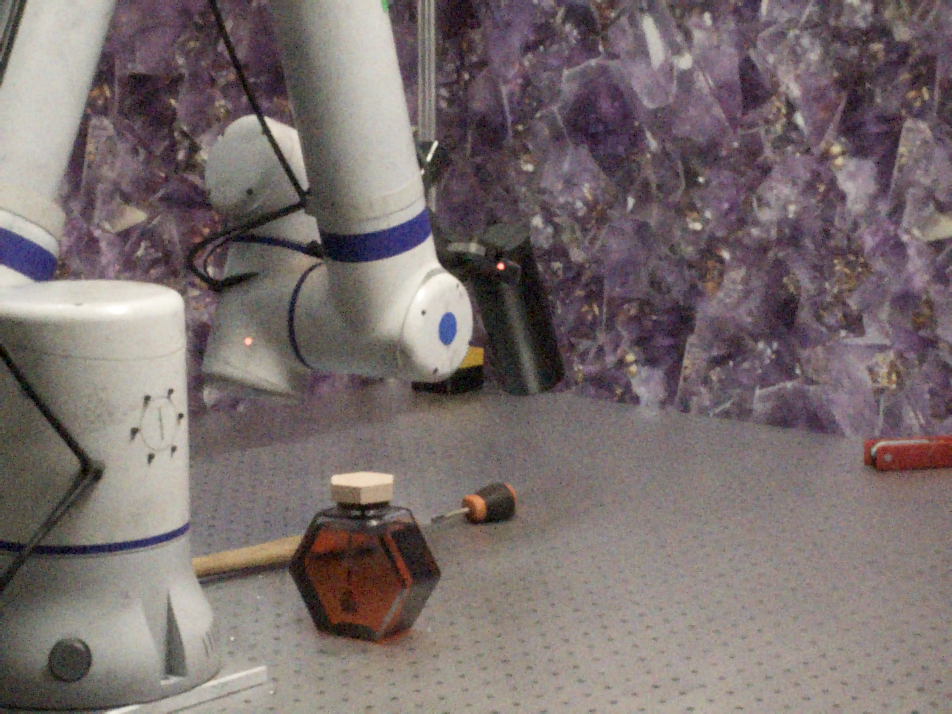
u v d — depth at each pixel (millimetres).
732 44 2653
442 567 2020
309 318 2011
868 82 2536
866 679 1688
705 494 2314
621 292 2809
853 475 2404
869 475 2404
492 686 1672
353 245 1940
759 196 2653
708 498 2295
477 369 2922
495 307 2319
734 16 2646
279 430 2658
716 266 2707
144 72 2624
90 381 1559
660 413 2762
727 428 2666
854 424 2604
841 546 2095
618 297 2813
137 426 1581
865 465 2455
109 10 1798
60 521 1572
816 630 1818
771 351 2669
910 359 2544
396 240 1940
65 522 1572
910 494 2312
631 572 2002
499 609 1882
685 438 2606
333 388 2916
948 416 2520
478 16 2911
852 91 2551
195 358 2731
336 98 1882
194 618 1632
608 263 2817
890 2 2505
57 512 1521
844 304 2593
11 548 1585
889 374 2564
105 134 2590
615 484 2362
